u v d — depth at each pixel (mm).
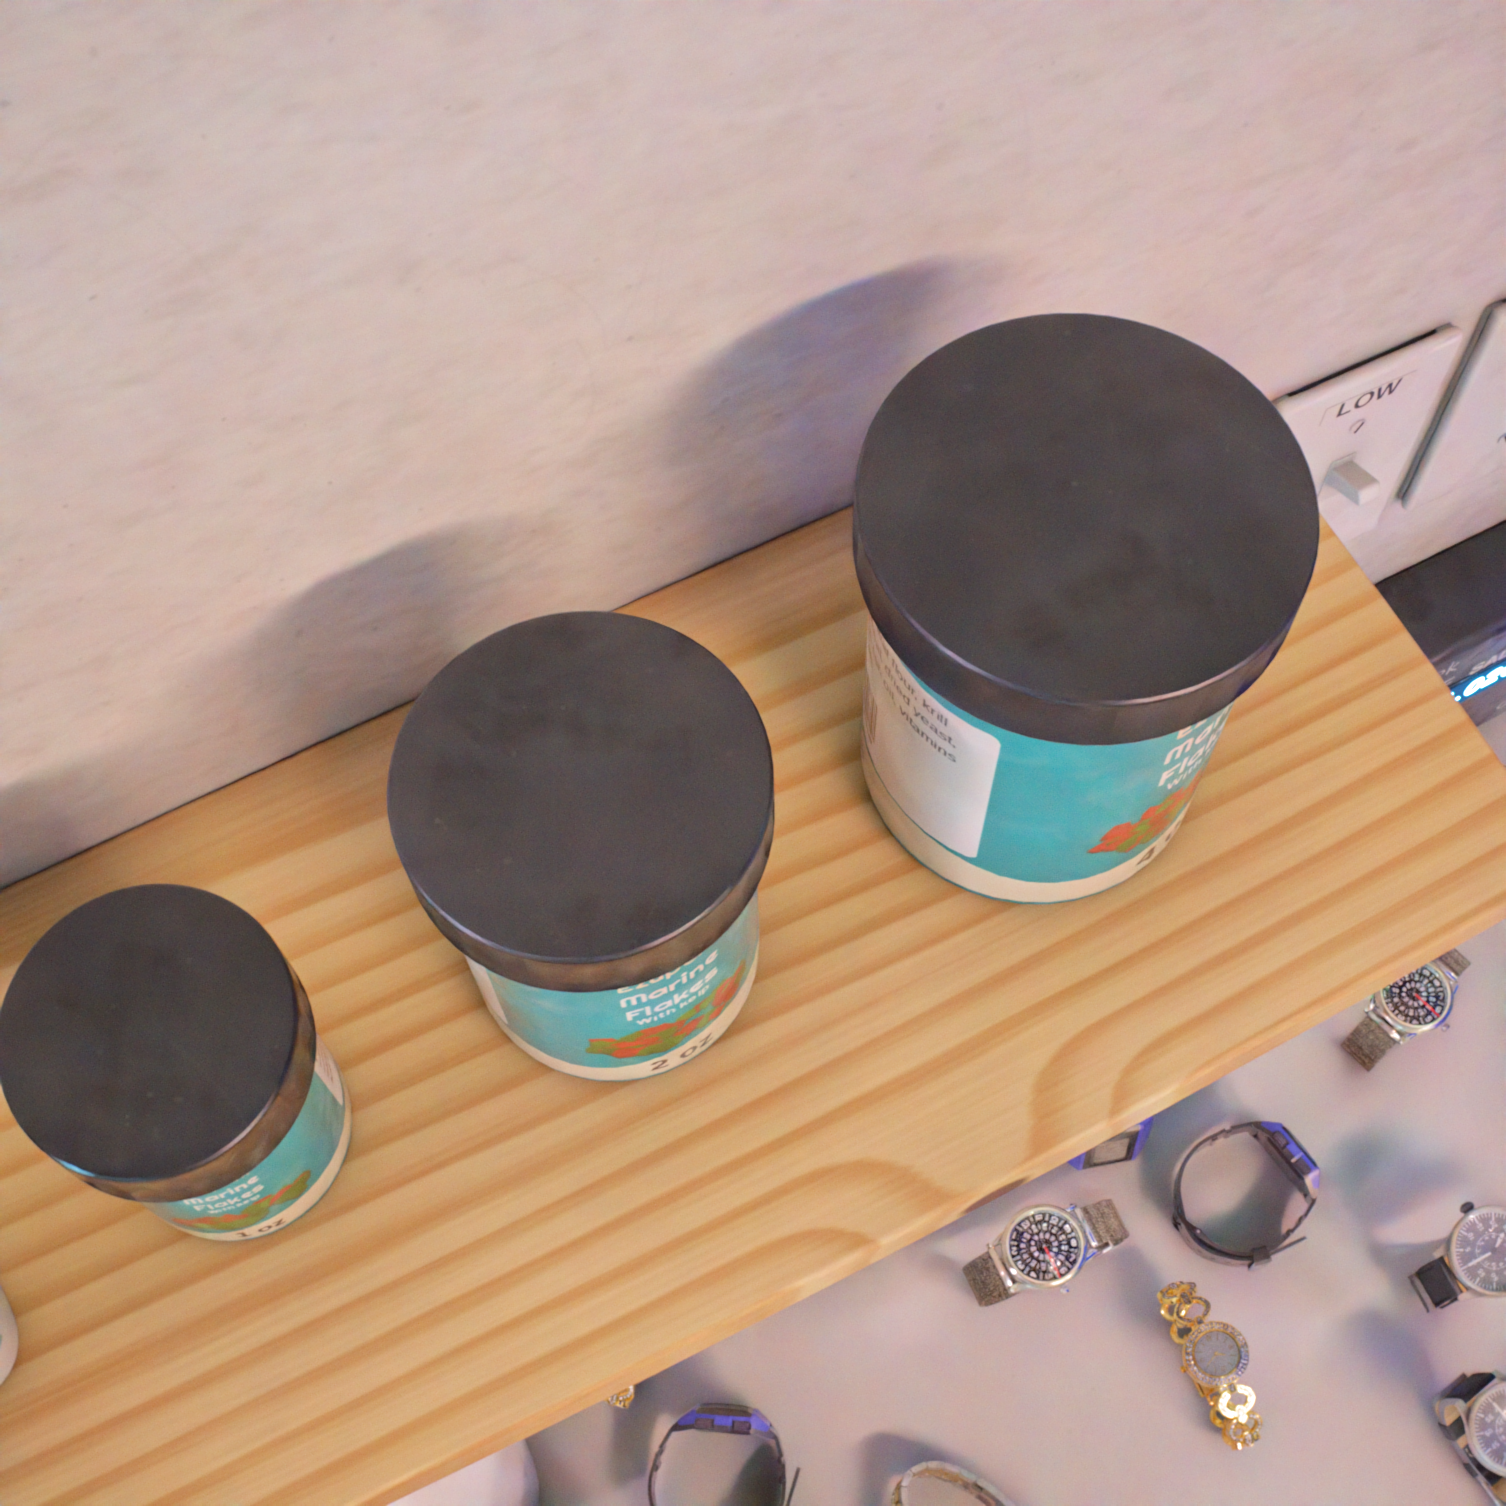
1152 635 369
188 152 313
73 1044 377
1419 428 639
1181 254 490
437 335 383
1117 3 394
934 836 451
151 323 341
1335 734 488
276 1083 373
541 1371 422
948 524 379
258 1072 374
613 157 364
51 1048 376
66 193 307
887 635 388
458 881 370
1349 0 430
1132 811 424
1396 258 547
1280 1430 889
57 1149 367
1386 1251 925
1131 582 374
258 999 381
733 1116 447
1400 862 472
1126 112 428
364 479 410
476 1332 426
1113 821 426
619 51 341
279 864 474
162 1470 412
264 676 453
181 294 339
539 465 437
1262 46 430
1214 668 365
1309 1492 876
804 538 513
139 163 309
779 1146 444
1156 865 473
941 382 394
